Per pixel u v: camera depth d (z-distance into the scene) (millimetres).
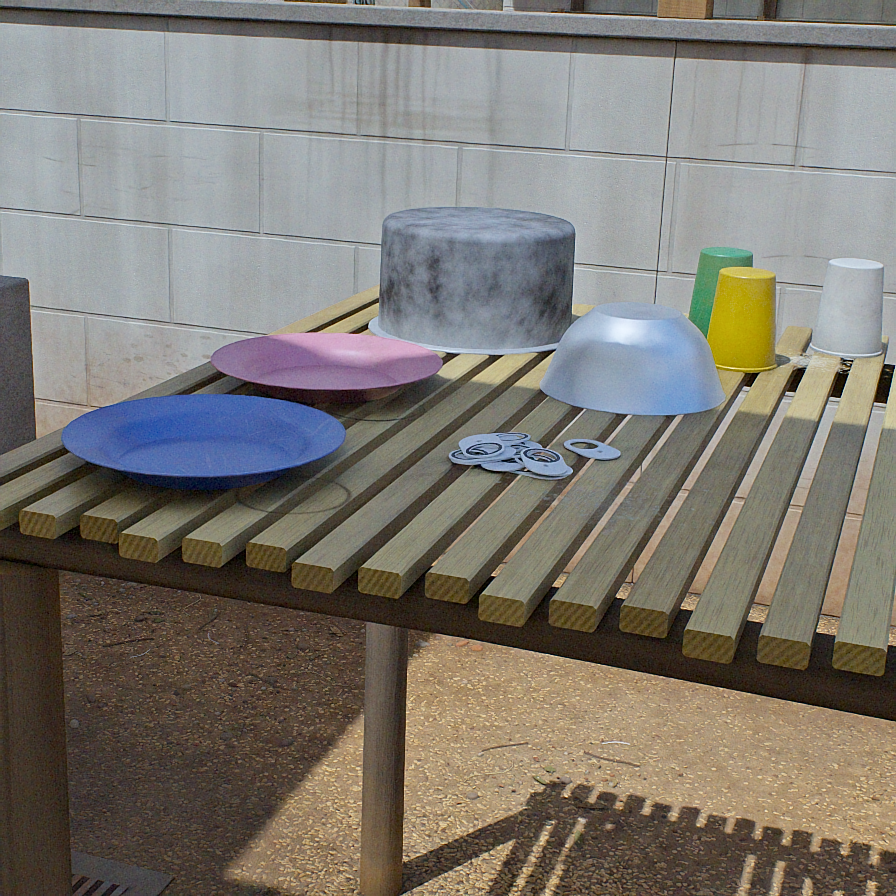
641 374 1331
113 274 3405
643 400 1329
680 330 1357
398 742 1986
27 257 3471
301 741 2468
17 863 1169
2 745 1147
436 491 1135
